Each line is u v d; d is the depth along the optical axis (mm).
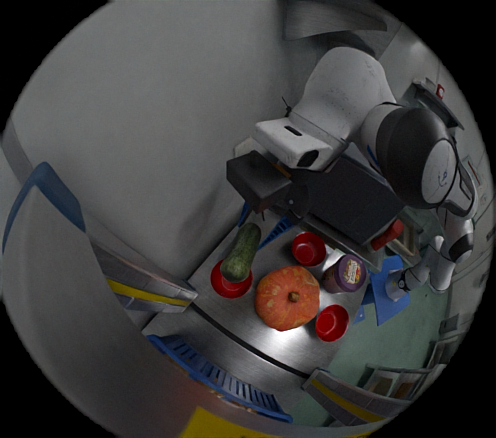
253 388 249
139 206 219
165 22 61
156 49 89
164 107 161
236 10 89
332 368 695
